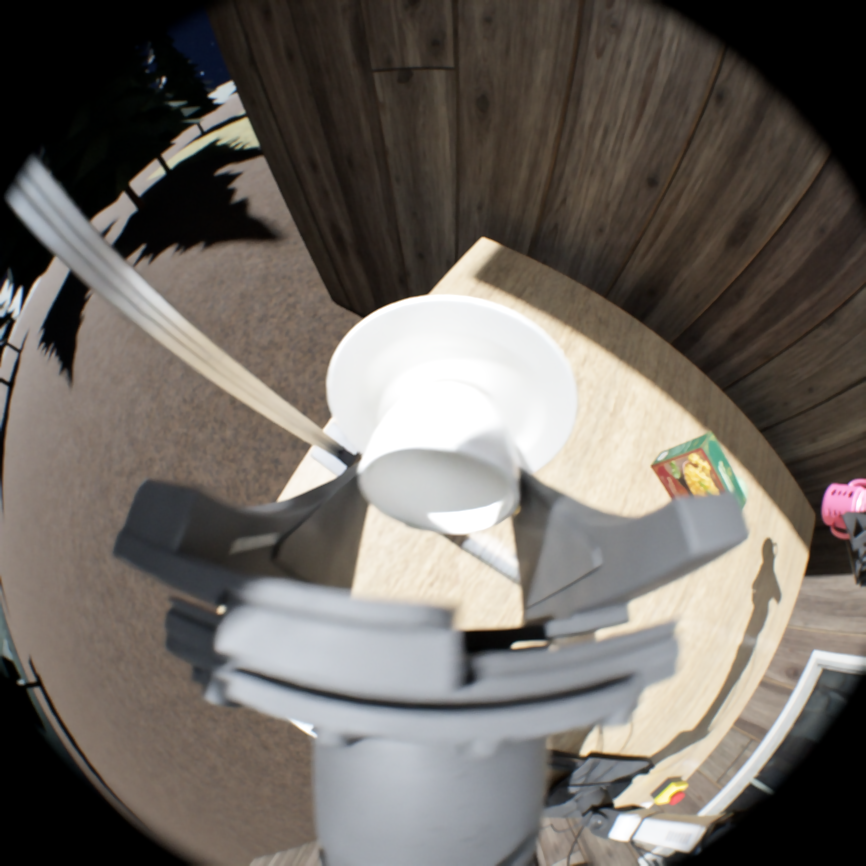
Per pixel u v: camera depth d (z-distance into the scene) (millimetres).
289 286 1505
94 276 56
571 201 404
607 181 321
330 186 658
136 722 710
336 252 995
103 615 995
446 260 766
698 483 319
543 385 131
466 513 145
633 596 57
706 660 301
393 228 740
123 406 1402
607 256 466
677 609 345
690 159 179
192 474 1248
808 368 241
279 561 62
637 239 390
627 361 460
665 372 453
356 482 123
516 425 155
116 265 65
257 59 185
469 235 633
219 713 887
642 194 299
